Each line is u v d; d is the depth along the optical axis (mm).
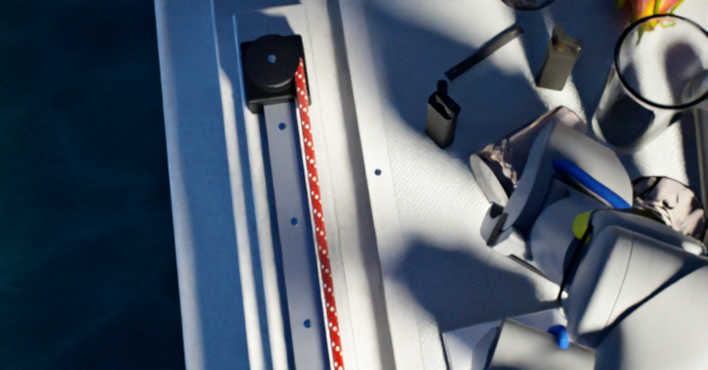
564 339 702
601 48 931
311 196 859
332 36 995
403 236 878
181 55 1194
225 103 975
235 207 940
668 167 890
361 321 900
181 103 1173
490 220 718
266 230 900
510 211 683
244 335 1079
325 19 1002
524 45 935
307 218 879
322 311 852
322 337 844
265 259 891
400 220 883
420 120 914
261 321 903
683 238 512
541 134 730
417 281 864
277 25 968
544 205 660
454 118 831
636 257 447
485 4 951
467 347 830
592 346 460
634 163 892
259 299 910
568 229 585
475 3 951
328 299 827
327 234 897
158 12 1216
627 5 901
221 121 1163
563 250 575
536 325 834
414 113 916
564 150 696
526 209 660
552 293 856
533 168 683
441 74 924
